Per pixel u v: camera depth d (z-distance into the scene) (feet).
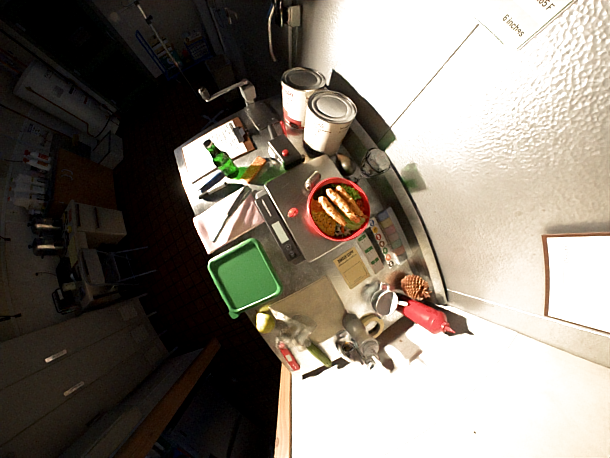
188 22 2.719
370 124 1.224
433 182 0.954
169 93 4.765
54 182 1.668
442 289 1.226
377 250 1.564
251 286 1.205
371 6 0.365
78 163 2.544
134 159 4.593
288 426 0.901
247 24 1.286
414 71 0.540
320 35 0.829
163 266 4.429
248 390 4.258
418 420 0.507
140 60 3.037
